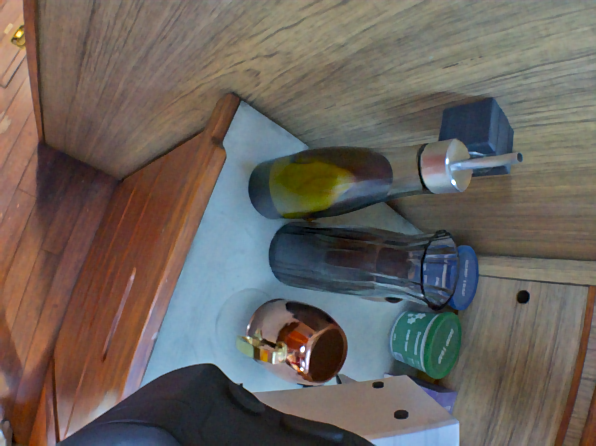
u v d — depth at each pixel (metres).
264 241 0.418
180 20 0.295
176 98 0.448
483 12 0.187
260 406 0.086
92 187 1.055
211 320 0.379
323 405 0.151
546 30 0.176
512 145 0.275
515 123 0.271
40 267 0.964
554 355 0.447
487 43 0.209
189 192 0.344
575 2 0.147
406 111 0.319
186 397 0.067
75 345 0.623
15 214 0.918
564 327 0.451
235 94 0.395
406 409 0.133
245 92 0.384
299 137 0.446
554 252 0.482
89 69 0.434
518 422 0.446
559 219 0.386
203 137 0.387
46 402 0.726
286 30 0.271
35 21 0.333
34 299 0.951
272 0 0.243
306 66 0.308
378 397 0.151
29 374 0.931
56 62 0.437
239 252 0.399
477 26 0.200
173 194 0.440
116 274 0.535
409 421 0.122
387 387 0.162
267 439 0.073
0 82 0.867
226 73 0.359
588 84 0.194
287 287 0.438
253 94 0.383
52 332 0.980
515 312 0.525
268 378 0.424
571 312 0.450
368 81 0.299
